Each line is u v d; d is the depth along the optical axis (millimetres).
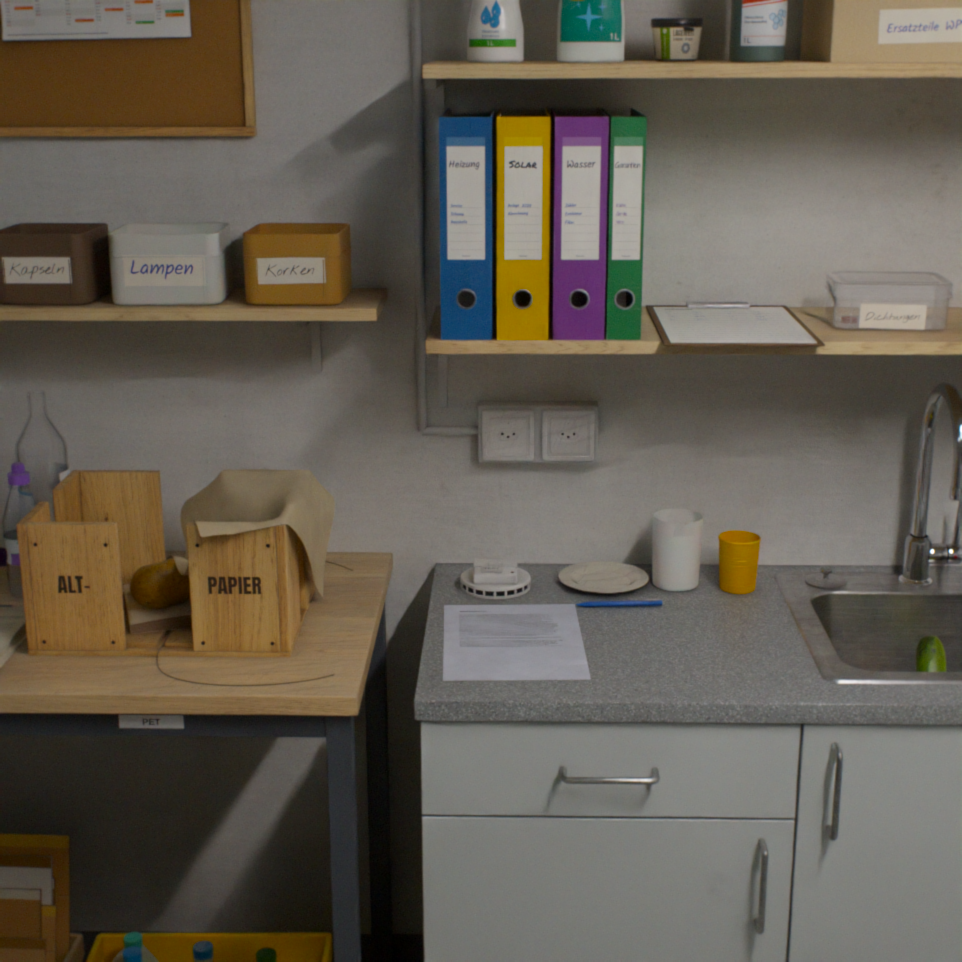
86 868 2807
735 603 2426
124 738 2729
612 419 2539
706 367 2510
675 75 2089
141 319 2307
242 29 2357
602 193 2145
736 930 2172
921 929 2164
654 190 2430
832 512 2575
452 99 2397
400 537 2608
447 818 2133
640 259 2170
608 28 2172
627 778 2071
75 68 2386
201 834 2781
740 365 2507
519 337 2207
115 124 2409
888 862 2135
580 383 2523
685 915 2167
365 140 2418
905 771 2094
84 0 2356
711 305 2433
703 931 2174
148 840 2787
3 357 2534
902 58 2118
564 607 2410
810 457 2549
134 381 2541
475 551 2611
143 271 2304
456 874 2158
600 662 2198
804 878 2146
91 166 2441
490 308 2196
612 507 2583
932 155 2403
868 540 2588
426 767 2111
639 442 2549
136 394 2547
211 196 2450
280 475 2346
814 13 2215
